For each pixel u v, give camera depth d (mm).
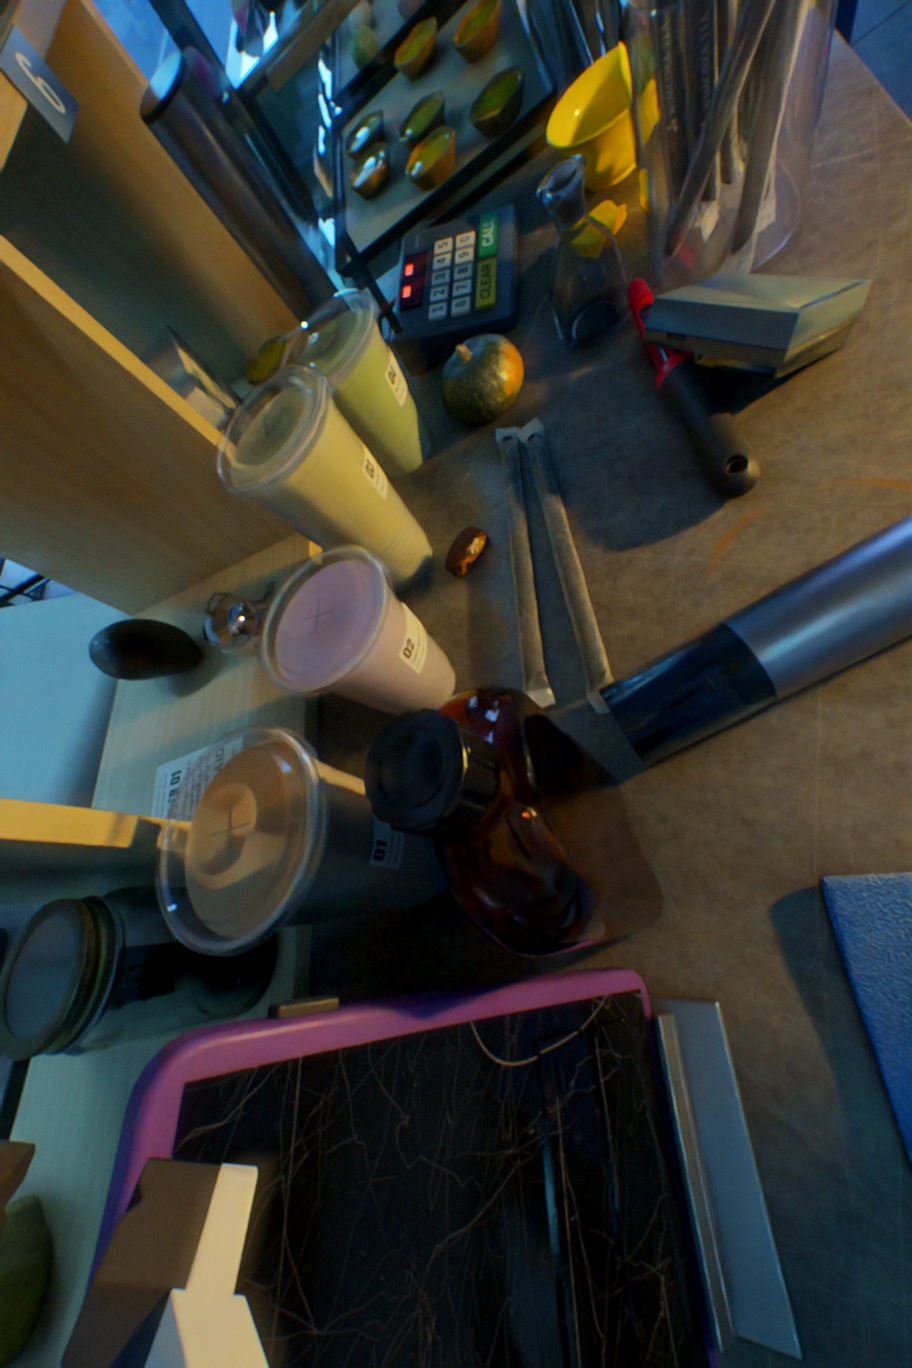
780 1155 228
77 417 403
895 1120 216
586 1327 174
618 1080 218
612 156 461
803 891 251
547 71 615
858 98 389
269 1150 135
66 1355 57
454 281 510
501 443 437
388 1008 167
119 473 450
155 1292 58
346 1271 138
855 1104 222
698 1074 243
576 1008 219
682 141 361
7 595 2970
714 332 325
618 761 313
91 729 719
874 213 353
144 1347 58
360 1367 134
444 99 685
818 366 336
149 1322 58
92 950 271
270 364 631
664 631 326
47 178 533
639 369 405
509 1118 182
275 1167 134
